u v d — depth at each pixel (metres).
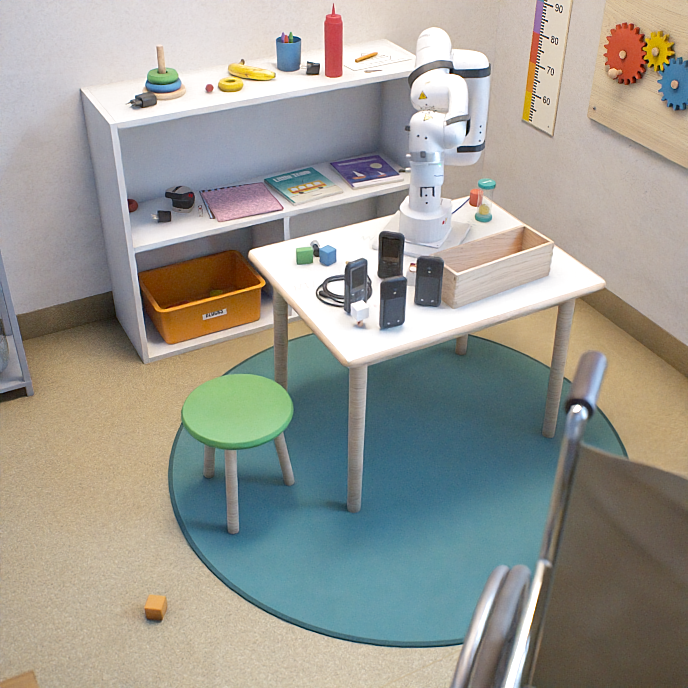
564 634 1.283
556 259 2.358
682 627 1.218
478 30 3.151
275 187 2.928
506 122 3.282
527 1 3.005
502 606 1.363
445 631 2.043
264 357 2.873
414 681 1.945
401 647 2.014
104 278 2.970
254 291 2.936
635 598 1.219
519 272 2.224
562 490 1.150
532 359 2.873
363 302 2.084
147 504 2.362
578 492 1.157
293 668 1.969
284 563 2.199
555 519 1.175
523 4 3.027
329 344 2.051
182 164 2.870
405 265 2.328
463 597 2.120
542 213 3.239
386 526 2.298
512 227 2.496
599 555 1.199
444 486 2.415
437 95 2.030
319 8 2.832
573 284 2.260
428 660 1.988
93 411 2.662
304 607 2.094
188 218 2.780
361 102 3.060
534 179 3.227
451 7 3.053
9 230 2.734
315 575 2.170
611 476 1.131
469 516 2.328
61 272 2.887
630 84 2.674
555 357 2.420
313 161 3.093
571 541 1.199
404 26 3.007
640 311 2.924
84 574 2.173
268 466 2.472
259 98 2.562
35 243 2.795
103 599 2.114
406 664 1.979
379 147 3.190
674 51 2.496
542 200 3.219
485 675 1.272
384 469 2.466
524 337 2.981
